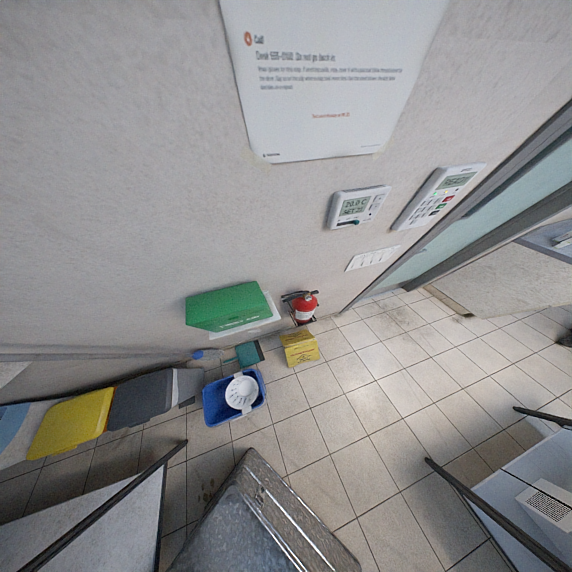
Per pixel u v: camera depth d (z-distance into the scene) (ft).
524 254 3.369
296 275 1.693
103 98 0.408
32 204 0.546
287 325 4.310
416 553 2.390
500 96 0.704
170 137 0.505
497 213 2.479
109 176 0.543
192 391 3.376
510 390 3.705
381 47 0.471
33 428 2.541
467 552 2.385
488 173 1.159
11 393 2.265
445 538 2.467
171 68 0.399
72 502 2.389
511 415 3.410
